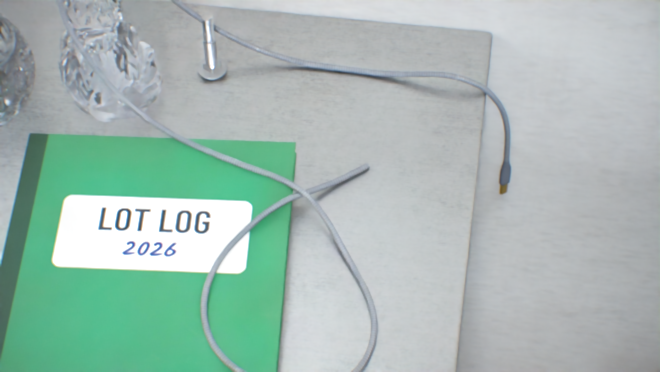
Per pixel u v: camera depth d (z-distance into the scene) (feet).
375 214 3.869
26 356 3.576
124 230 3.793
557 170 4.692
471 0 4.172
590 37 4.219
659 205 4.755
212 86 4.136
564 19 4.179
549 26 4.208
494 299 5.292
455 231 3.833
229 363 3.537
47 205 3.843
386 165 3.964
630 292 5.143
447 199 3.894
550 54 4.295
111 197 3.855
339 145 4.006
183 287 3.687
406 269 3.766
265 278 3.700
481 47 4.209
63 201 3.850
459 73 4.152
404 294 3.721
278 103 4.096
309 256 3.793
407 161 3.971
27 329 3.621
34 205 3.843
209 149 3.925
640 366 5.494
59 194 3.863
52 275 3.714
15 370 3.554
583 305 5.243
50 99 4.116
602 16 4.149
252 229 3.789
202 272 3.713
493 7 4.181
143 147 3.952
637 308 5.211
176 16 4.296
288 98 4.107
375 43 4.223
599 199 4.774
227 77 4.155
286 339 3.648
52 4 4.331
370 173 3.948
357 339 3.646
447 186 3.919
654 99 4.379
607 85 4.361
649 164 4.608
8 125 4.063
